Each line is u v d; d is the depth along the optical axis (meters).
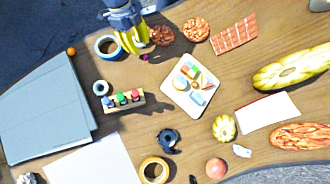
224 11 0.436
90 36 0.562
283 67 0.376
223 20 0.439
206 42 0.460
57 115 0.601
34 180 0.671
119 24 0.364
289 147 0.434
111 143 0.603
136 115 0.569
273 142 0.446
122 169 0.607
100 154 0.619
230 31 0.432
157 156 0.548
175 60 0.505
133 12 0.340
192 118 0.522
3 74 1.531
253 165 0.478
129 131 0.582
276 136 0.439
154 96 0.545
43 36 1.364
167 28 0.473
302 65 0.366
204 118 0.510
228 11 0.434
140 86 0.551
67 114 0.591
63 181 0.672
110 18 0.362
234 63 0.448
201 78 0.479
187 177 0.553
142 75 0.543
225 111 0.483
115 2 0.303
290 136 0.428
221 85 0.473
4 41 1.481
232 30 0.431
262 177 1.073
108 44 0.552
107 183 0.628
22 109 0.635
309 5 0.407
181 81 0.477
